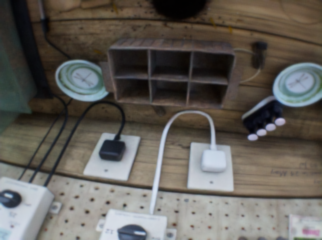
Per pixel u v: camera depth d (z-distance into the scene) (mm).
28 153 360
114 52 285
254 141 411
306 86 305
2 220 225
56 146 379
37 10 263
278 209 298
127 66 323
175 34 282
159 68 315
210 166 323
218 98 337
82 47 315
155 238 230
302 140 417
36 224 248
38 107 442
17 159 347
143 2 248
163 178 336
